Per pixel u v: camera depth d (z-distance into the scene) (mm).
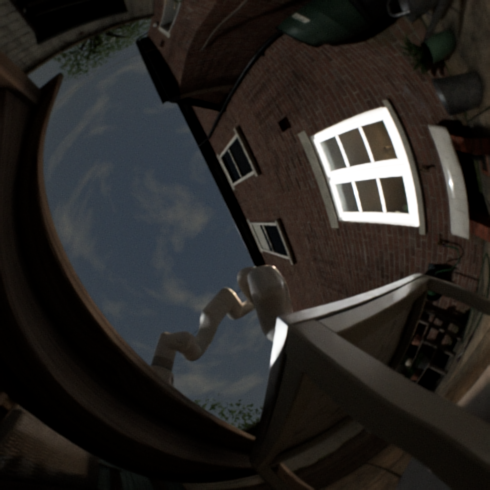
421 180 944
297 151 2208
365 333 119
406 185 1154
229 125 3234
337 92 1134
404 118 714
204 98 2378
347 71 809
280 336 122
